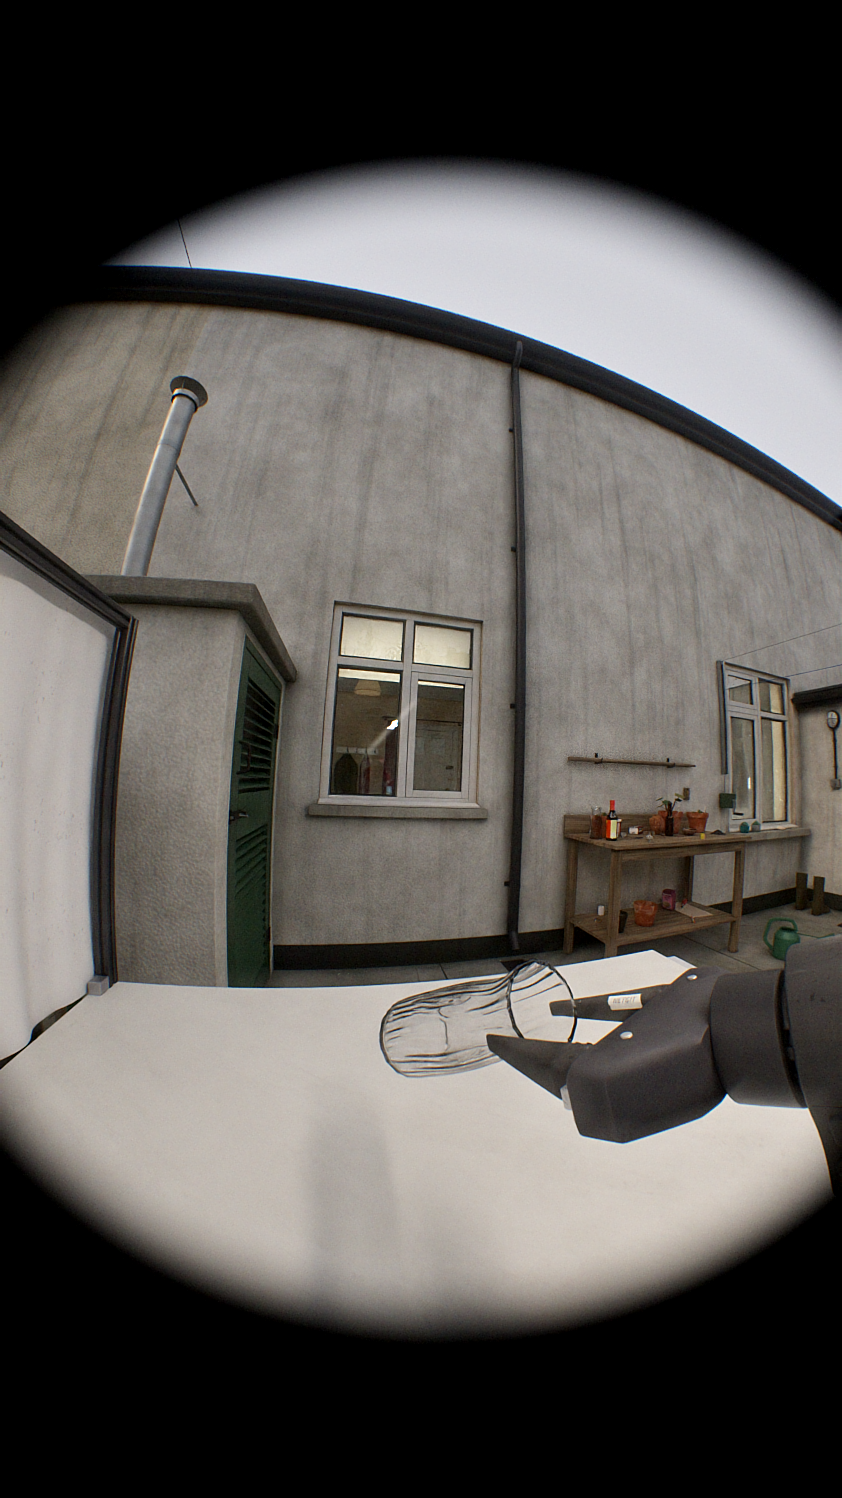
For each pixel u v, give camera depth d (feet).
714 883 9.509
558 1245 0.786
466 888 7.691
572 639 8.787
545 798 8.294
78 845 1.866
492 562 8.398
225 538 6.920
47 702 1.607
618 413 10.063
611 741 8.861
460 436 8.480
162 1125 1.089
